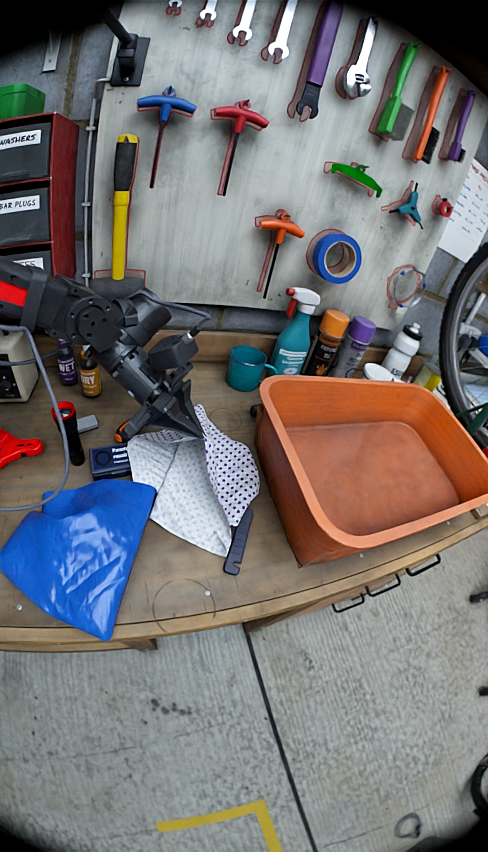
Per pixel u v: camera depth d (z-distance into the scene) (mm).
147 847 386
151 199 416
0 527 365
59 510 405
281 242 508
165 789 595
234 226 493
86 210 414
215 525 455
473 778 558
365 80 250
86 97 250
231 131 345
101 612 314
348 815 545
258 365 648
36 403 548
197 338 693
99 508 377
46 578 318
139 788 577
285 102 309
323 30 171
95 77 223
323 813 561
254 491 490
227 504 477
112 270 457
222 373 737
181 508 462
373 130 355
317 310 689
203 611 366
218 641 1060
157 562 400
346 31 178
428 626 1208
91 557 350
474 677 997
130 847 370
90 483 442
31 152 290
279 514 485
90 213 427
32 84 189
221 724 823
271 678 983
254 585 405
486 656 1080
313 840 462
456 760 676
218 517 461
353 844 428
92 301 279
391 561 470
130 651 957
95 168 341
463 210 531
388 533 333
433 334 886
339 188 457
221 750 747
